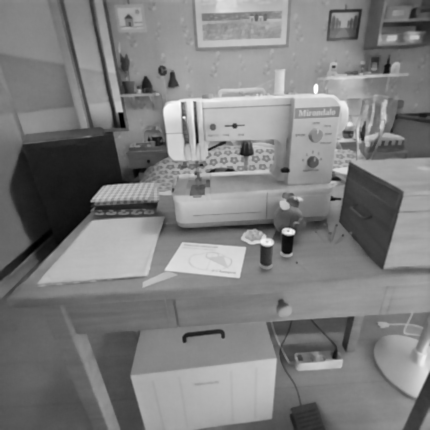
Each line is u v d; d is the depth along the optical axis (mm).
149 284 473
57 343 538
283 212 571
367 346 1189
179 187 662
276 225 587
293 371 1098
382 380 1050
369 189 518
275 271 494
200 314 532
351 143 2560
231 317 539
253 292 472
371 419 929
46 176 1539
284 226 572
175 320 539
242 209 632
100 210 743
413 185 440
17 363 1181
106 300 465
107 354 1205
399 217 438
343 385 1038
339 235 604
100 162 1667
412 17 2340
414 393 983
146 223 688
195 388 829
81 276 496
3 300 1555
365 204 535
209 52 2522
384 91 2735
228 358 811
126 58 2412
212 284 468
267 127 591
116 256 553
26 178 1842
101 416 648
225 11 2385
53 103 2267
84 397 614
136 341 1262
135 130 2790
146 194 747
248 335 884
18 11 1903
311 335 1253
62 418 972
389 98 2715
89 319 527
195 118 595
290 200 581
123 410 988
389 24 2391
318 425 879
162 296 467
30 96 1982
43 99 2134
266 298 522
